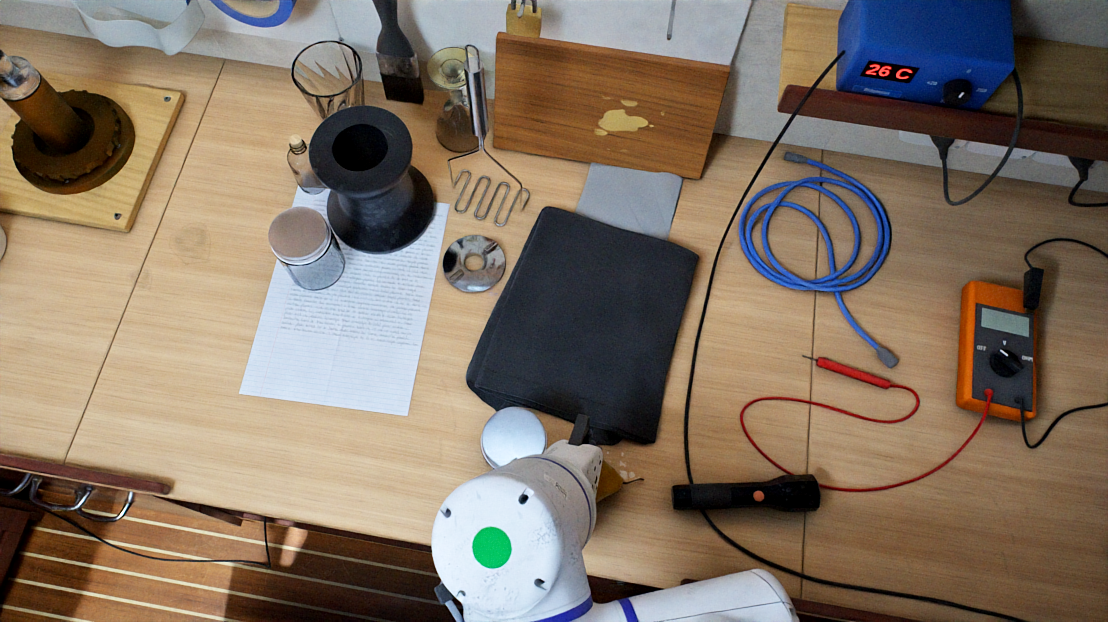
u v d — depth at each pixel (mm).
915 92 817
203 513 1479
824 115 838
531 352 980
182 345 998
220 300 1022
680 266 1020
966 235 1072
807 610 871
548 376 973
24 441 950
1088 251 1065
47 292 1023
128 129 1082
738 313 1025
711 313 1024
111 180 1069
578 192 1089
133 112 1110
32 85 954
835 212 1082
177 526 1765
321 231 948
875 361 1003
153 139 1094
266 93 1143
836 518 929
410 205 1031
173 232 1058
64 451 947
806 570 907
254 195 1080
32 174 1039
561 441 818
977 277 1048
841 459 955
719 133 1127
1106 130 827
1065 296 1040
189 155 1103
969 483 947
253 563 1732
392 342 1003
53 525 1762
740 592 606
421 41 1033
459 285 1028
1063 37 865
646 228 1066
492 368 971
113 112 1078
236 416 965
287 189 1084
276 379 983
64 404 968
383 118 955
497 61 1004
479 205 1075
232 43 1129
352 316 1015
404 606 1709
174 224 1062
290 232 947
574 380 974
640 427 954
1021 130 807
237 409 968
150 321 1010
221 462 944
